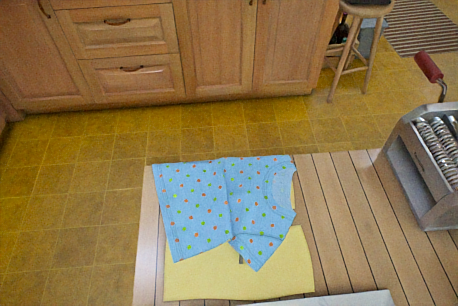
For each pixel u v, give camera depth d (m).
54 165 1.829
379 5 1.662
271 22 1.648
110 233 1.568
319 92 2.138
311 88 2.092
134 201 1.673
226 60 1.802
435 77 0.582
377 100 2.077
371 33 2.166
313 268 0.564
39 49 1.661
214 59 1.790
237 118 2.014
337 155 0.713
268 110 2.049
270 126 1.966
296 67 1.878
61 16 1.531
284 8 1.584
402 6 2.755
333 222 0.616
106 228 1.585
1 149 1.912
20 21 1.536
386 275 0.554
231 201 0.641
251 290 0.543
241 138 1.914
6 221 1.622
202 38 1.681
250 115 2.027
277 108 2.058
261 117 2.014
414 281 0.547
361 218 0.620
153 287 0.552
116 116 2.054
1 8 1.481
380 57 2.347
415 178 0.647
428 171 0.568
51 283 1.430
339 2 1.695
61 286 1.421
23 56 1.686
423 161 0.580
